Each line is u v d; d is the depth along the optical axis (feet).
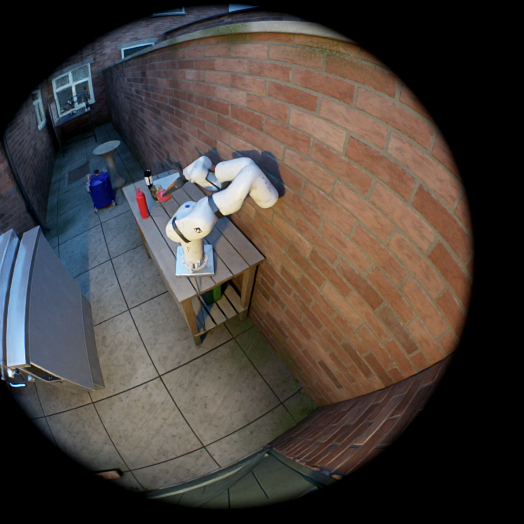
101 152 8.181
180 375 4.787
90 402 4.091
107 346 5.118
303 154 2.161
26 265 3.021
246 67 2.060
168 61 3.446
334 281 2.552
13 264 3.041
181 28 10.598
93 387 3.814
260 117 2.397
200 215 2.464
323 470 1.198
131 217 8.104
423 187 1.127
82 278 6.411
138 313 5.765
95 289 6.179
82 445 3.213
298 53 1.392
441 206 1.023
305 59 1.387
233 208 2.459
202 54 2.518
